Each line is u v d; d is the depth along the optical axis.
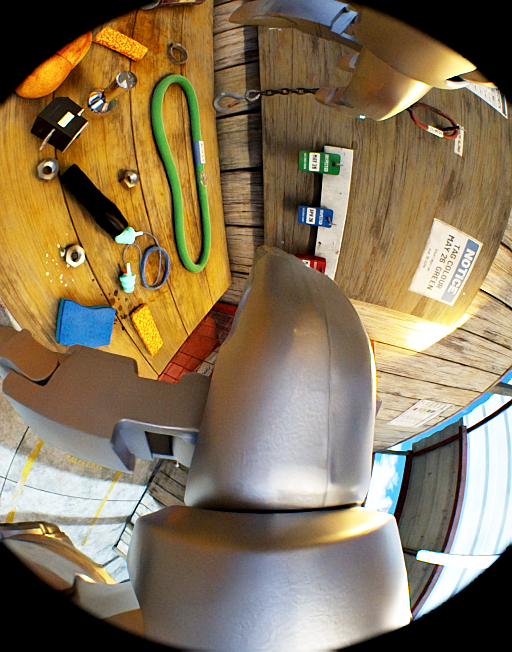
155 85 0.129
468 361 0.515
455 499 0.487
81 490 0.686
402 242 0.390
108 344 0.264
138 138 0.190
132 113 0.144
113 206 0.195
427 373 0.673
